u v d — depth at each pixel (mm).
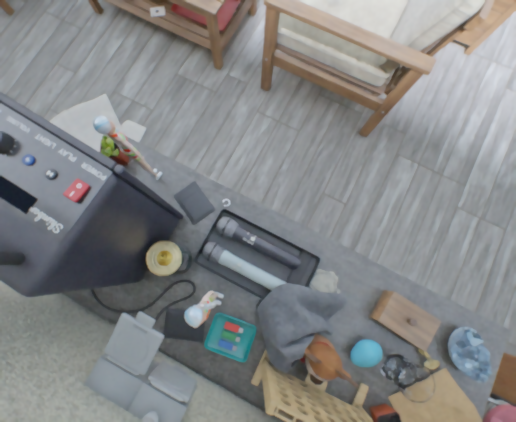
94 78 1710
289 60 1393
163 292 694
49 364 443
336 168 1598
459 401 629
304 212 1552
